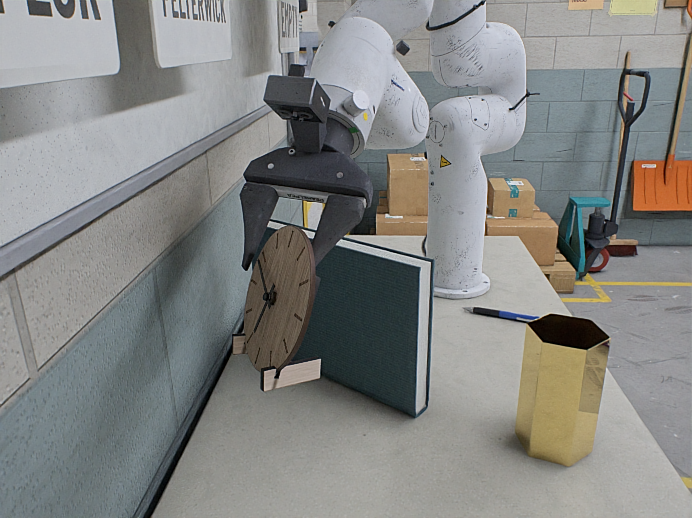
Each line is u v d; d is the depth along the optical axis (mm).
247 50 845
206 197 721
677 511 515
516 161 3946
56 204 357
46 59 260
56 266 392
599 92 3750
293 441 616
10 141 312
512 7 3606
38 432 373
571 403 548
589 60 3685
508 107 905
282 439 620
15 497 350
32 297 366
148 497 549
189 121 598
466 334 832
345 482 558
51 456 388
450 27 832
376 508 526
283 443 614
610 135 3841
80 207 381
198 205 690
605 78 3717
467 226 917
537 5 3592
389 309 624
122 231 491
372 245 650
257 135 1006
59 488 398
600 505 524
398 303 613
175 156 550
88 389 436
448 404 673
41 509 377
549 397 555
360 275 638
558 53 3683
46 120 345
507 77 902
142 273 532
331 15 3097
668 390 2420
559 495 536
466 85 876
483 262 1097
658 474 559
